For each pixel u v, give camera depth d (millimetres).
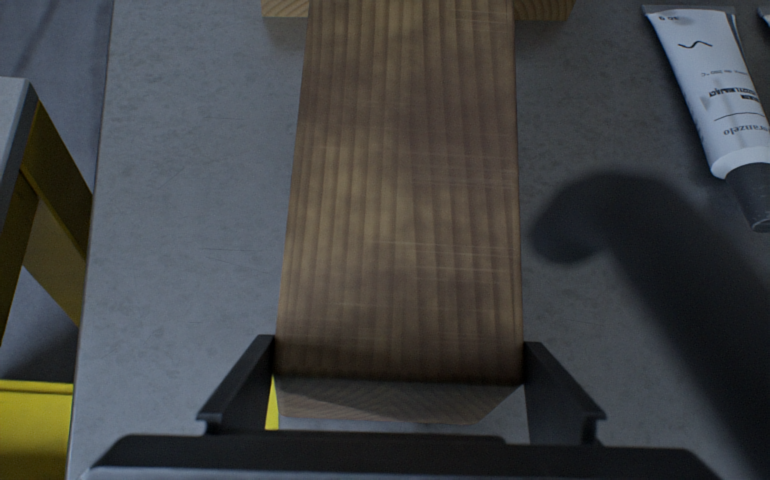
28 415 899
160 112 345
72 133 1294
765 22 390
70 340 1157
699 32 371
